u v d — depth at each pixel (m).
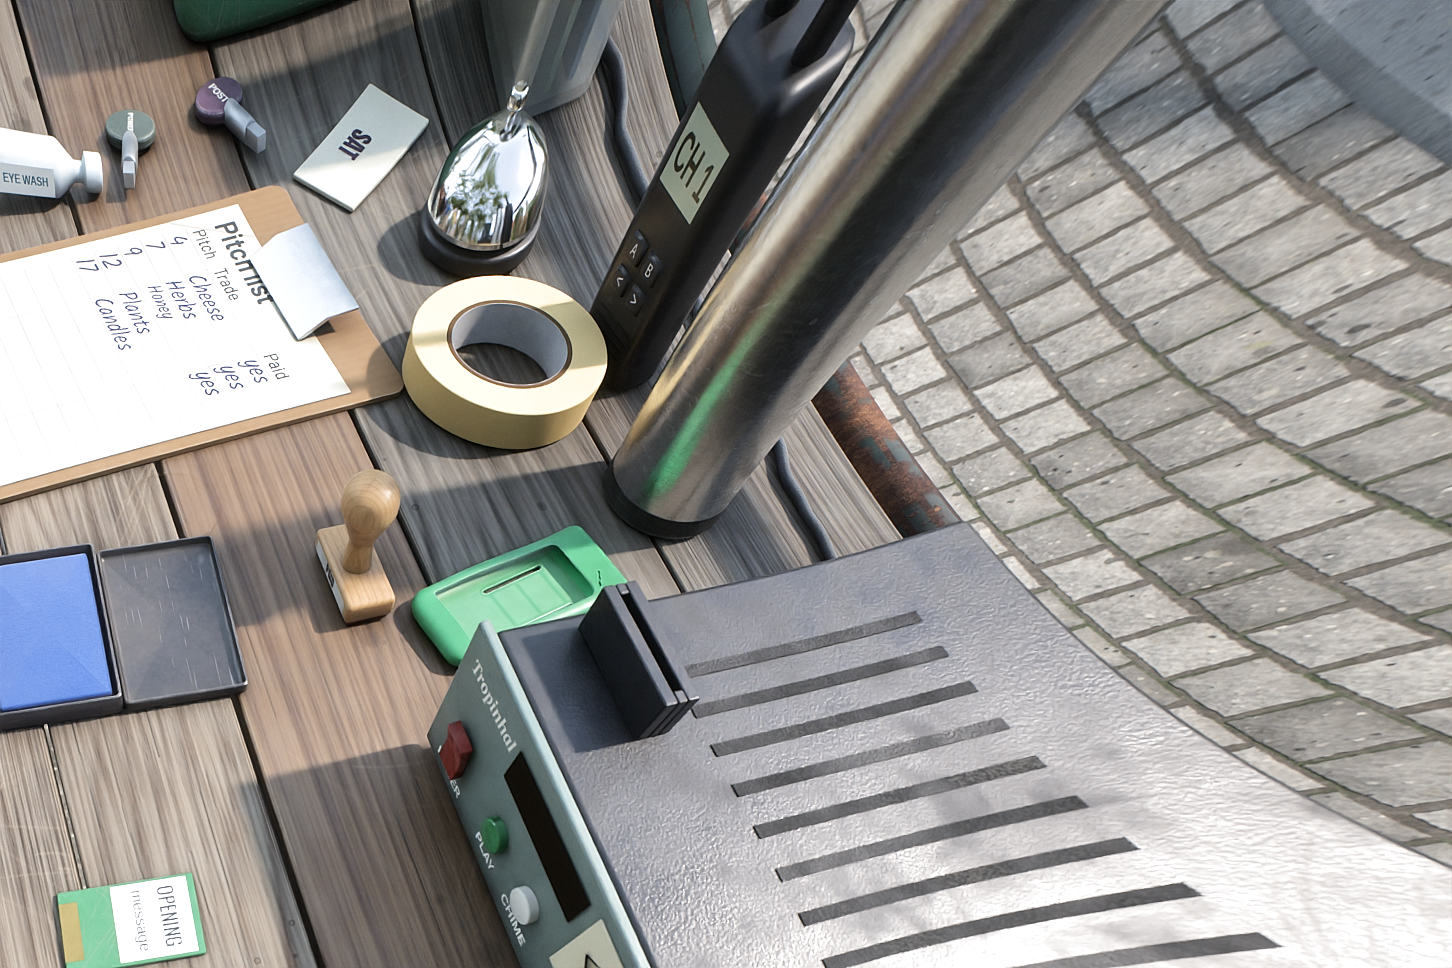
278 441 0.537
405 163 0.629
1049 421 1.390
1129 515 1.327
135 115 0.630
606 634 0.351
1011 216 1.513
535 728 0.350
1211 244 1.457
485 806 0.407
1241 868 0.332
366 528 0.439
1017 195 1.523
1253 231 1.456
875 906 0.326
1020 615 0.372
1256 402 1.370
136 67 0.654
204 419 0.536
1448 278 1.400
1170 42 1.566
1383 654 1.235
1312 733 1.203
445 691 0.474
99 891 0.428
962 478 1.368
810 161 0.384
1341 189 1.459
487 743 0.389
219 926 0.426
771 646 0.368
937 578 0.380
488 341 0.568
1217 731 1.208
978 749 0.351
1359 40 1.520
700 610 0.374
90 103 0.644
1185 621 1.266
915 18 0.361
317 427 0.541
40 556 0.488
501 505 0.521
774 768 0.347
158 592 0.491
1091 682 0.360
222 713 0.468
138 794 0.451
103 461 0.524
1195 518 1.318
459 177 0.563
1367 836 0.336
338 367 0.555
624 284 0.519
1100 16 0.351
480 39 0.659
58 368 0.551
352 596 0.474
